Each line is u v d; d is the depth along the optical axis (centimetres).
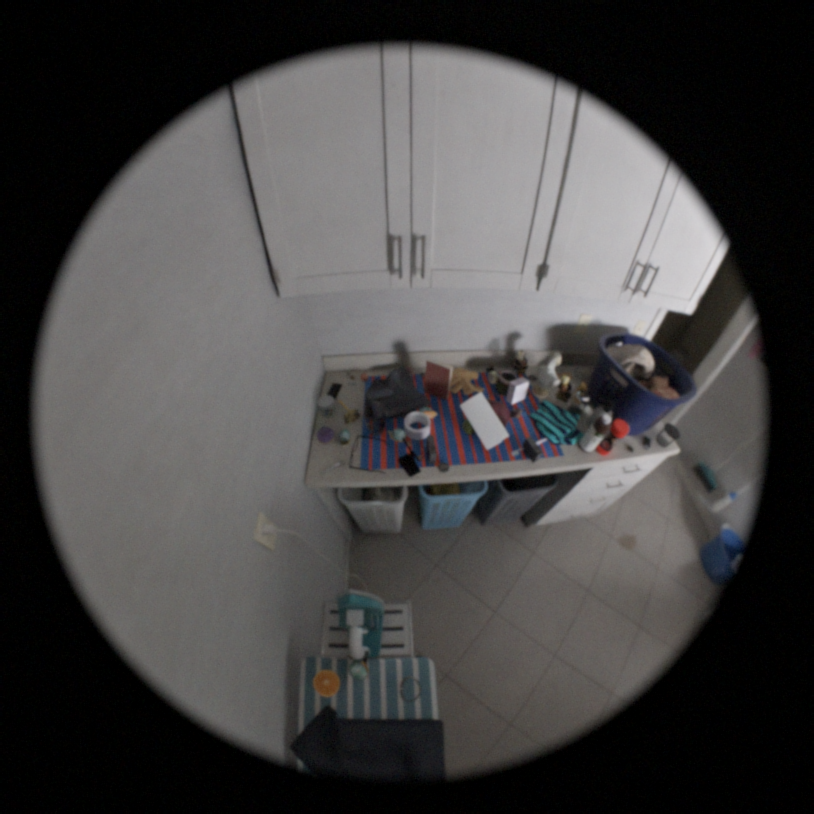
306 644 75.0
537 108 38.9
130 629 20.6
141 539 26.2
